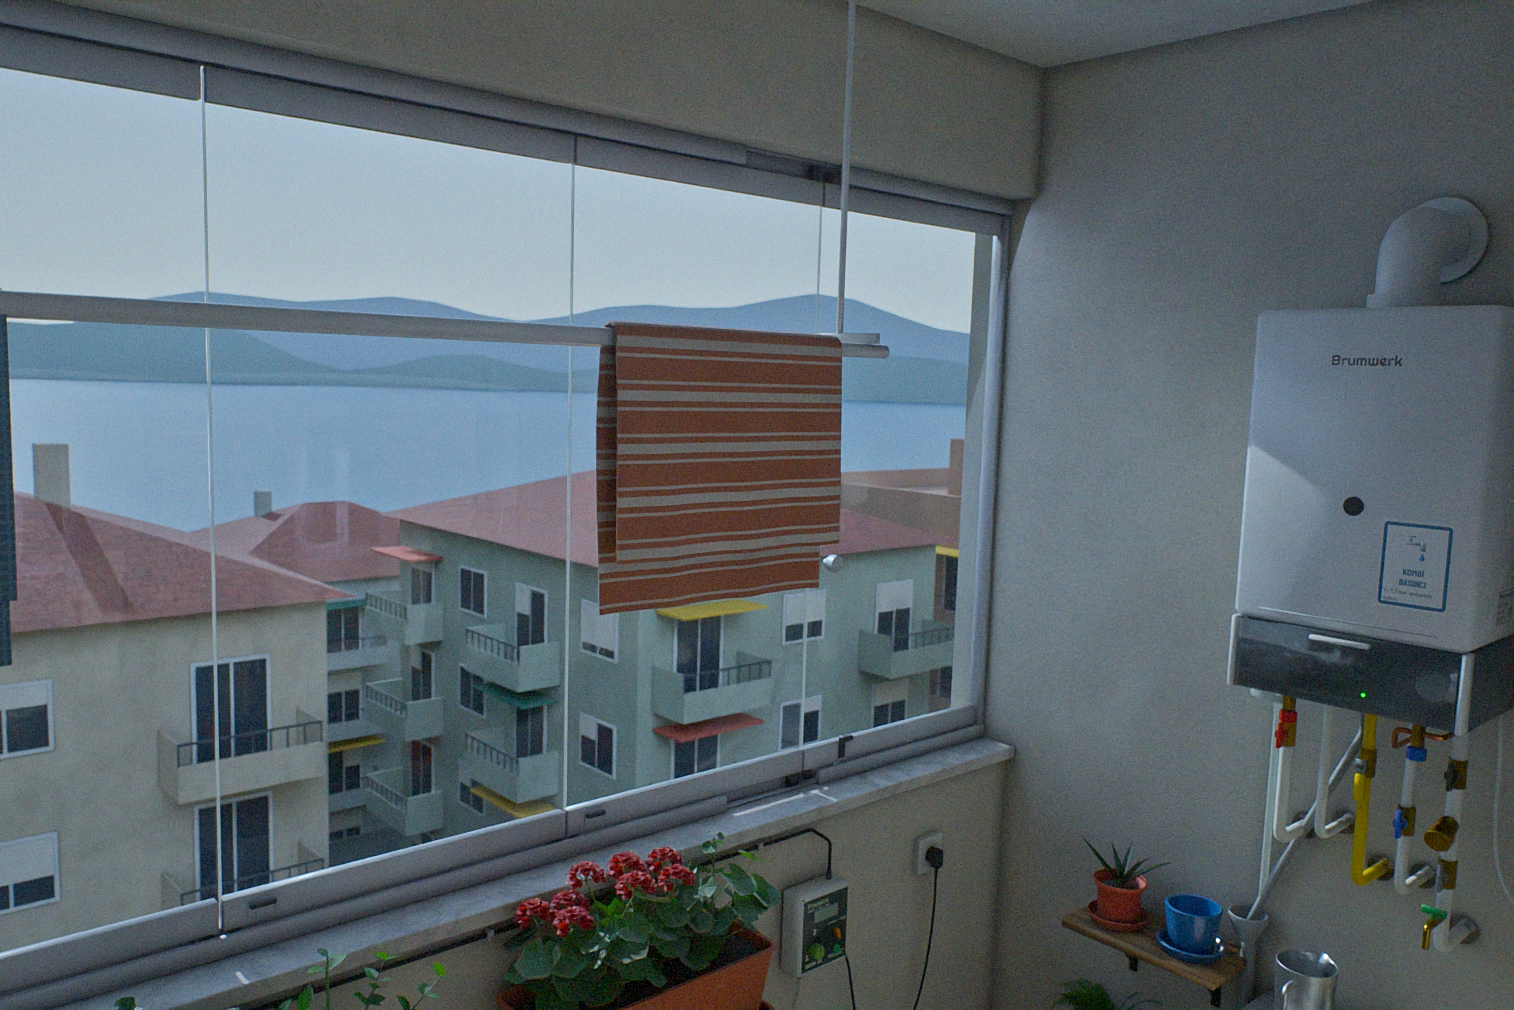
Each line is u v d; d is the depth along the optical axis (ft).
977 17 7.958
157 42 5.228
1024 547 9.544
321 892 6.202
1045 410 9.327
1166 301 8.515
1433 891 7.390
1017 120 9.017
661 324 5.551
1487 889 7.163
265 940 5.984
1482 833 7.167
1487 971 7.186
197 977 5.668
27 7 4.892
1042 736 9.510
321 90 5.767
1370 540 6.627
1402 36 7.264
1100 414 8.964
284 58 5.595
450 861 6.698
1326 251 7.668
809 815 8.133
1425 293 6.675
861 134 7.913
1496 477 6.269
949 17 7.977
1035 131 9.181
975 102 8.664
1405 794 7.054
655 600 5.785
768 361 5.958
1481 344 6.165
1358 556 6.679
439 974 5.872
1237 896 8.352
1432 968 7.418
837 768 8.746
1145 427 8.691
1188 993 8.673
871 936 8.877
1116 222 8.779
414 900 6.524
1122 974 9.077
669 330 5.542
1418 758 6.691
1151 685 8.765
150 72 5.260
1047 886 9.551
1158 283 8.554
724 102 7.109
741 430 5.831
